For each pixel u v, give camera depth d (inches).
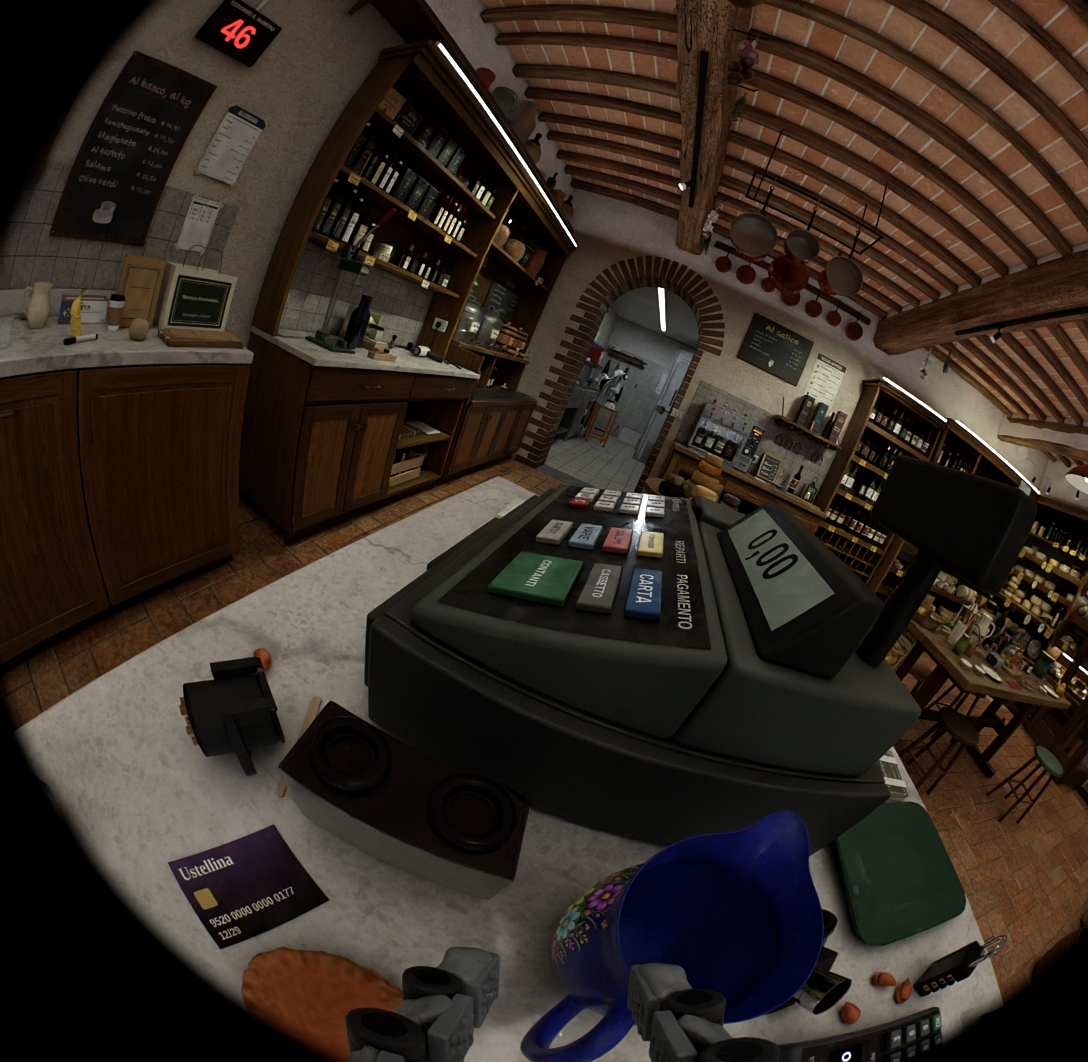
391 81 33.45
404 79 39.59
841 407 139.73
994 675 41.98
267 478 48.17
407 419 95.31
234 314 39.21
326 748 4.23
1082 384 61.22
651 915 4.61
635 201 130.35
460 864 3.50
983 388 121.42
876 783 6.52
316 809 3.53
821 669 6.55
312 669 7.87
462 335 100.15
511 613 7.43
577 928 2.91
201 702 3.42
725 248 134.28
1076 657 59.20
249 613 7.87
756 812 6.37
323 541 57.79
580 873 5.74
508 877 3.58
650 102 69.88
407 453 88.82
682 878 4.85
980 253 56.89
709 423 146.33
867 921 3.65
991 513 5.51
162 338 19.86
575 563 9.82
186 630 5.49
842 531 134.83
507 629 6.93
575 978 1.98
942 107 29.74
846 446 135.84
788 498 128.74
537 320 147.42
